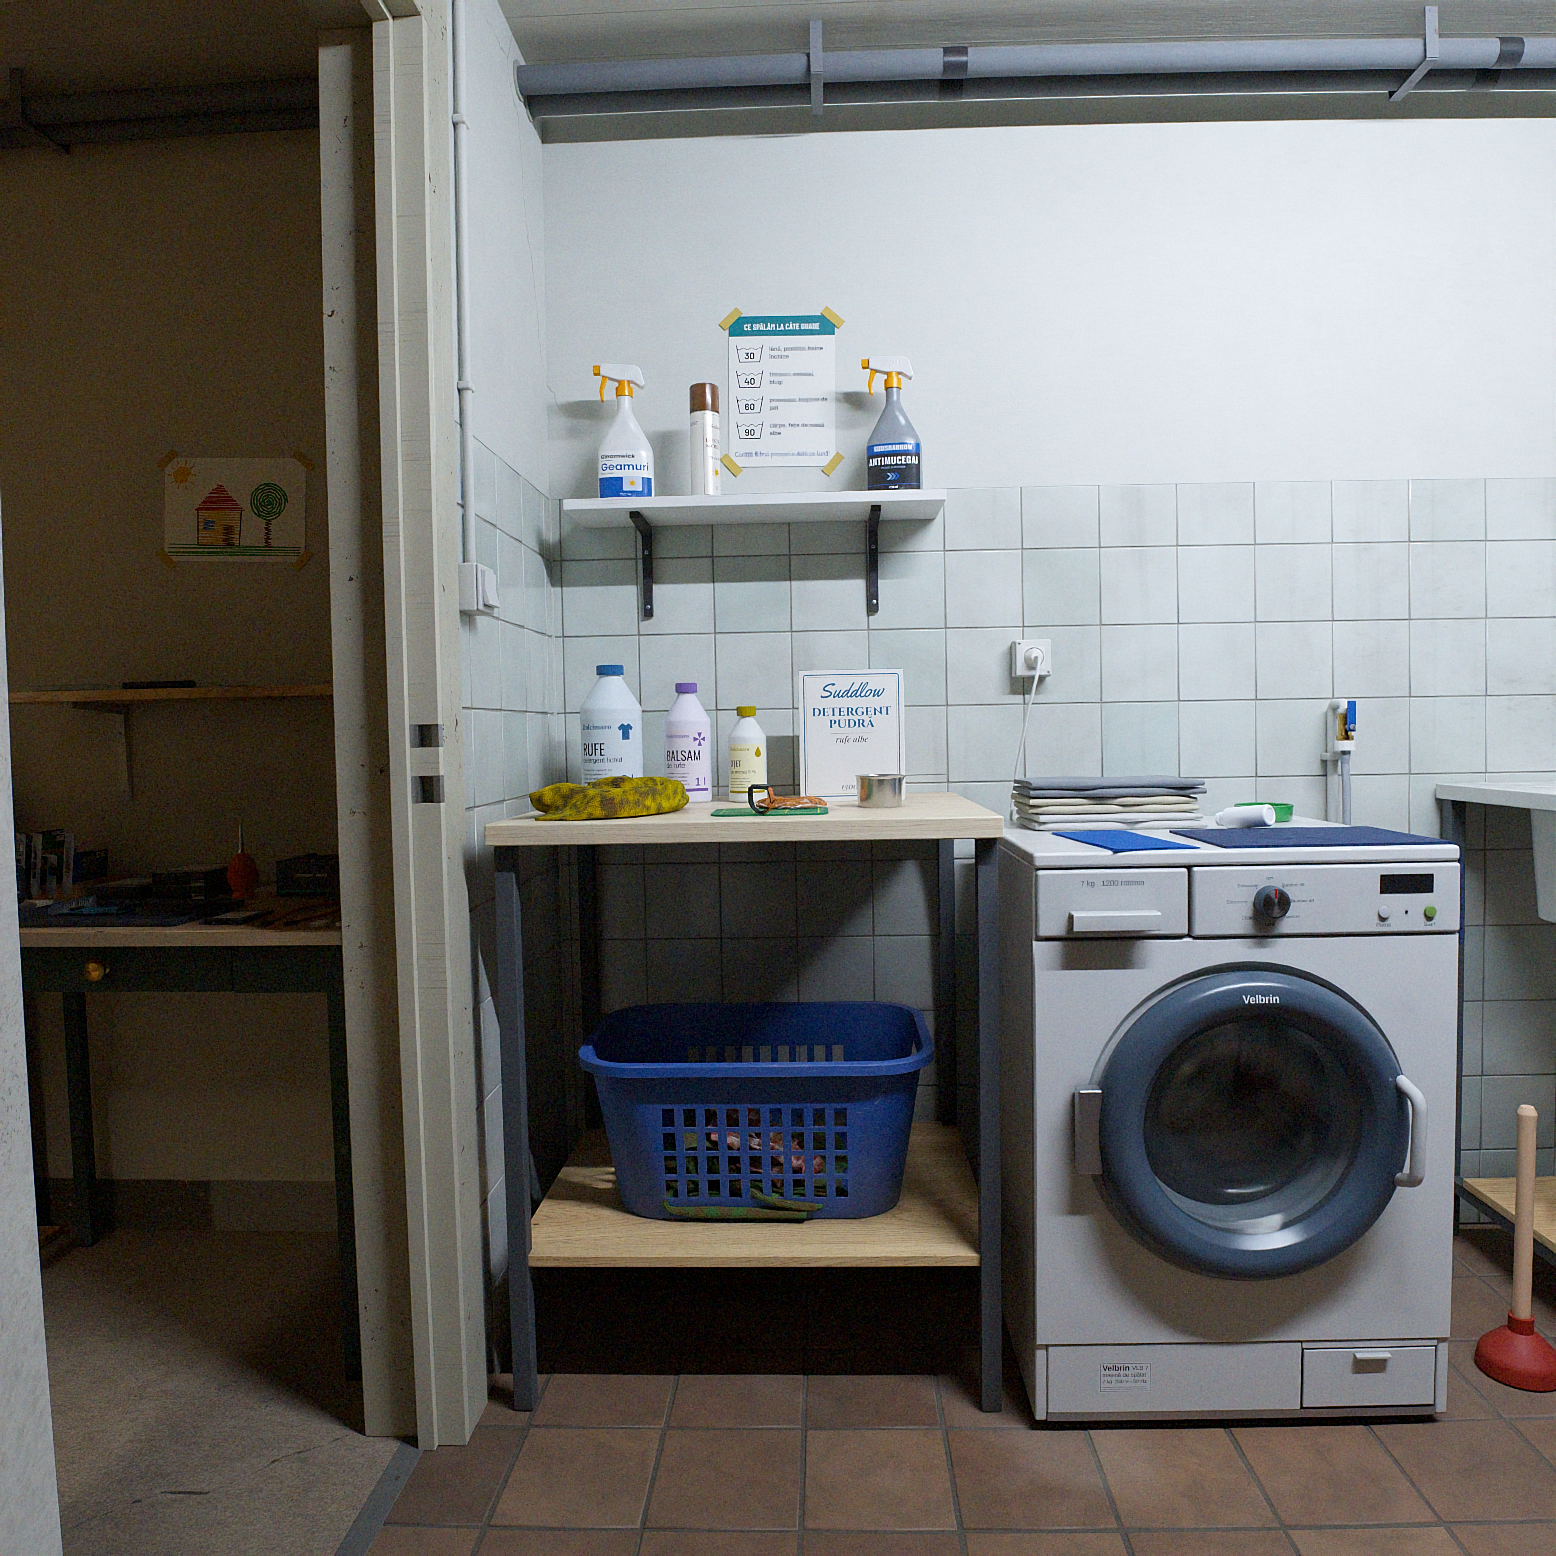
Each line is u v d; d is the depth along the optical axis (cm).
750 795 162.1
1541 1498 135.9
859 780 174.3
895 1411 159.3
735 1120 186.9
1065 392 209.4
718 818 158.1
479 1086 164.1
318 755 217.0
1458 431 207.2
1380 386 207.3
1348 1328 150.9
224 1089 220.3
